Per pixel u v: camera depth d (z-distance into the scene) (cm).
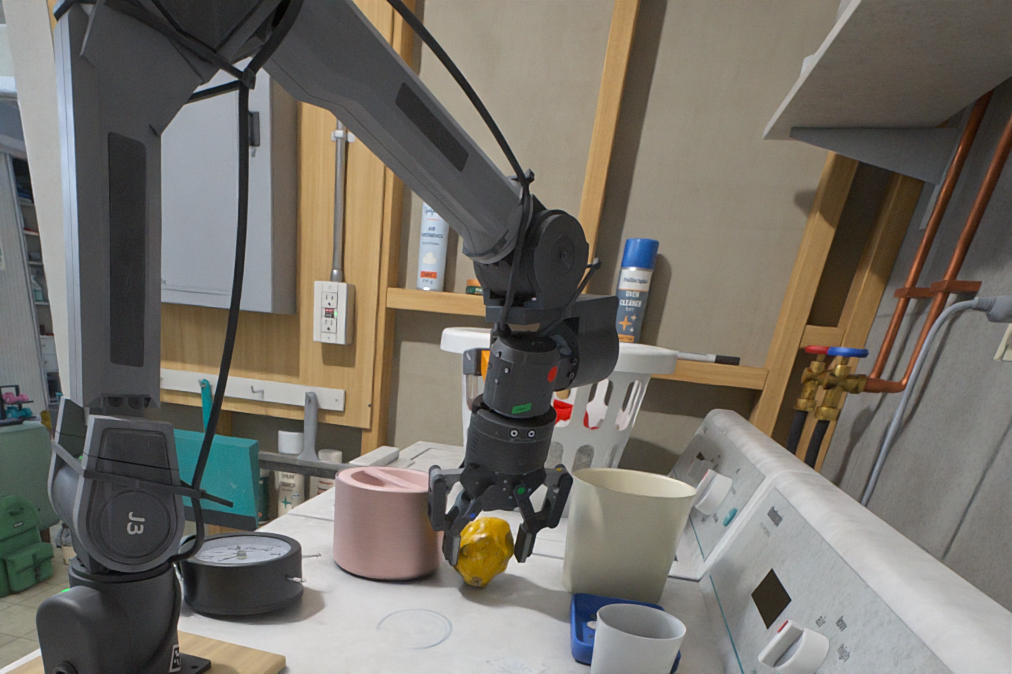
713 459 107.5
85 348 37.2
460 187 45.6
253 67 33.9
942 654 34.6
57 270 158.4
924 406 96.9
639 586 70.1
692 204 129.4
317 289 140.6
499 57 128.1
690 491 71.0
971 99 92.3
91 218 34.8
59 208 152.5
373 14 123.5
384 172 133.6
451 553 69.7
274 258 134.8
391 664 55.7
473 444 61.1
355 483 69.2
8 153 536.4
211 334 155.1
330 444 167.3
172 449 39.8
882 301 121.6
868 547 48.4
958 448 85.4
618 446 98.4
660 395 144.0
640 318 134.2
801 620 50.7
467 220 48.4
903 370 106.5
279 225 134.2
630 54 122.2
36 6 137.6
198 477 40.6
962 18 71.3
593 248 130.2
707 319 136.2
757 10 116.9
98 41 31.8
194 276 138.9
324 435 166.8
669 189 129.4
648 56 122.6
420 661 56.7
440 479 62.9
